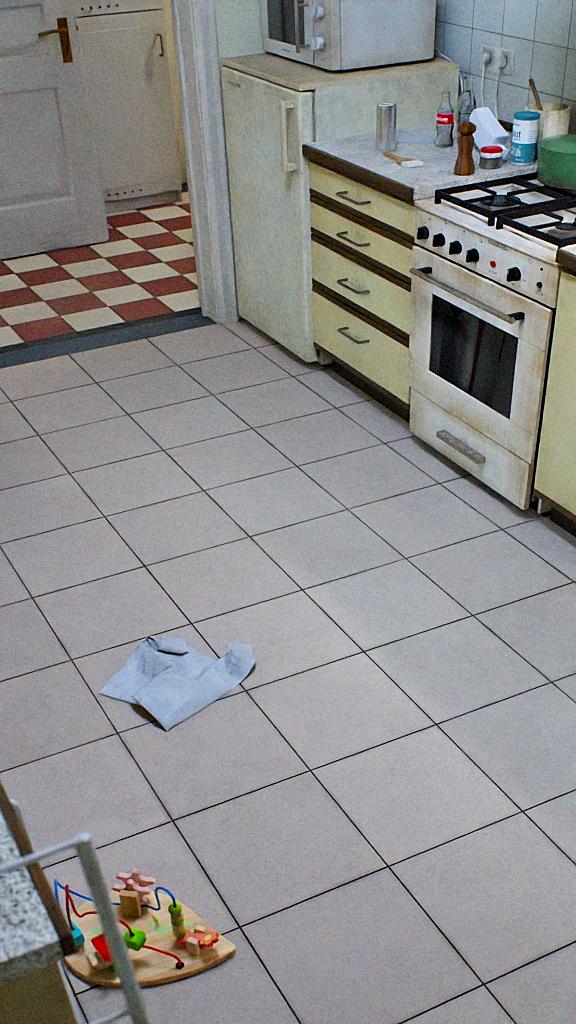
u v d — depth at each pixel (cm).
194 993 192.0
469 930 200.9
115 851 218.8
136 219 558.9
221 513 322.7
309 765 236.8
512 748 239.1
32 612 285.4
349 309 359.9
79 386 397.6
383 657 265.9
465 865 213.2
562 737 241.4
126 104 538.1
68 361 416.0
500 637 270.9
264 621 279.2
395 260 325.5
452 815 223.8
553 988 190.6
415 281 317.6
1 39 459.5
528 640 269.6
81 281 487.0
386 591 288.1
